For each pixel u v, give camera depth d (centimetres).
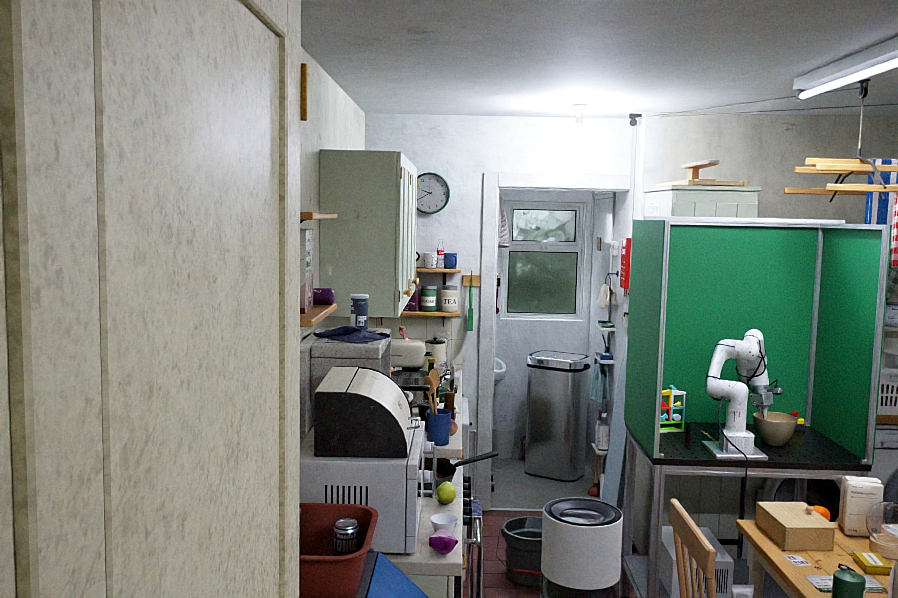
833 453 331.6
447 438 326.3
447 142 475.2
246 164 55.8
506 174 474.7
